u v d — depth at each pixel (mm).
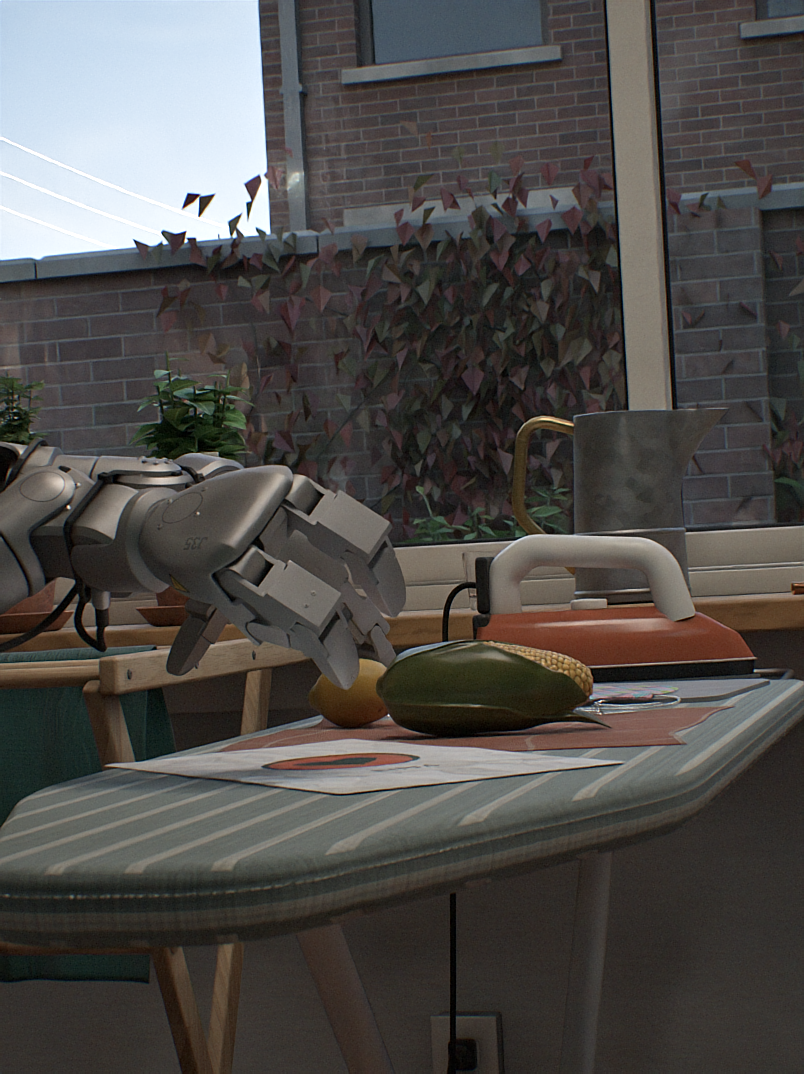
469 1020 2334
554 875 2351
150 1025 2473
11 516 1253
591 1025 1602
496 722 1413
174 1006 1830
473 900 2375
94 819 1037
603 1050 2337
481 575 2037
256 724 2111
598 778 1104
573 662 1417
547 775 1134
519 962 2361
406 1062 2394
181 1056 1853
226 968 2003
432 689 1414
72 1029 2498
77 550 1250
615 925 2334
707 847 2308
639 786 1081
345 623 1190
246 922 850
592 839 1039
